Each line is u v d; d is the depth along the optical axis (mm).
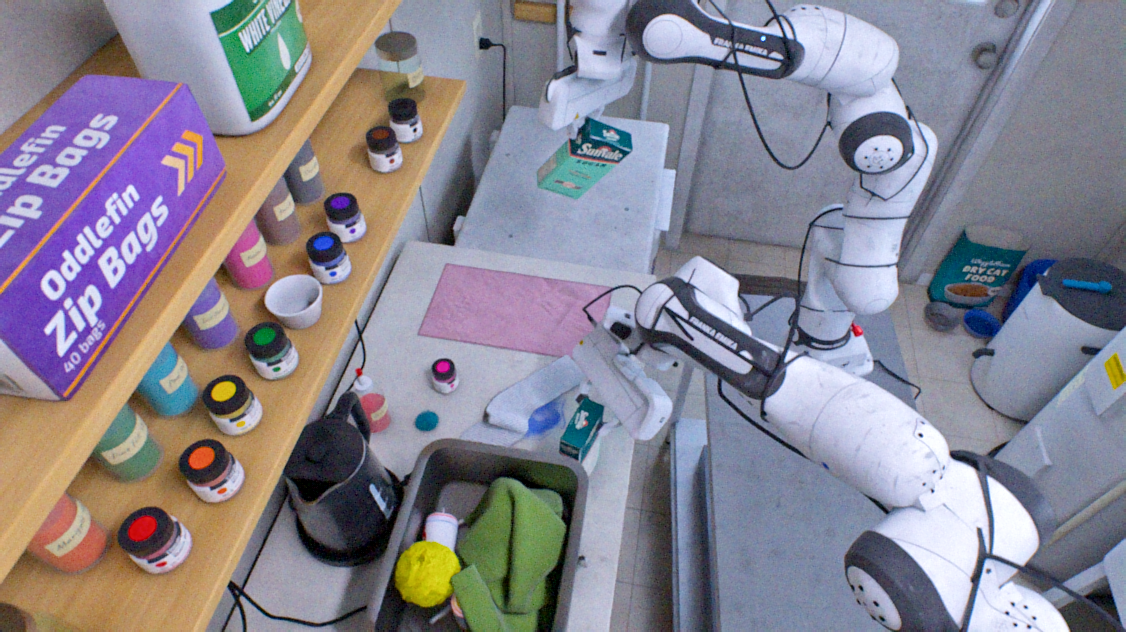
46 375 418
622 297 1527
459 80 1251
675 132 2473
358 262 962
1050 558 1966
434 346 1434
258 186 578
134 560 665
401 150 1120
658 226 1772
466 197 2167
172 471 759
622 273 1572
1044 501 697
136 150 470
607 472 1259
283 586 1123
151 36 543
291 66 640
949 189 2439
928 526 685
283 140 613
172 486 748
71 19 669
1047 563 1983
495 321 1477
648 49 962
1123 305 2029
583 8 1023
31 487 403
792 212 2764
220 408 745
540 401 1347
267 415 805
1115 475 1692
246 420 774
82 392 445
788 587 1303
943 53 2192
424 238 1821
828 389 767
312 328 887
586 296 1526
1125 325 1989
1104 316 2004
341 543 1104
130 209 470
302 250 975
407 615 1019
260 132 620
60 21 658
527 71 2397
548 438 1302
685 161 2545
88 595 675
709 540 1851
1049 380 2195
